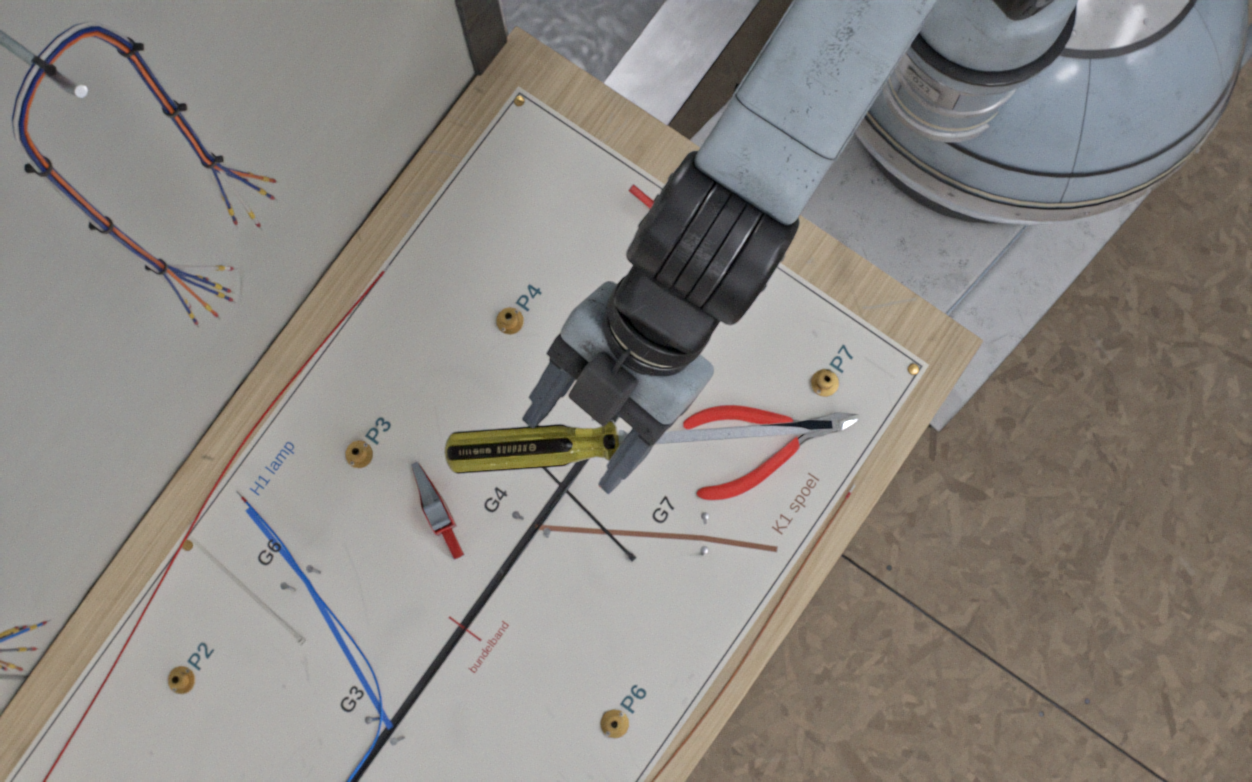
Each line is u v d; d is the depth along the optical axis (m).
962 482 2.262
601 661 1.375
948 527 2.250
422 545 1.398
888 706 2.201
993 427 2.278
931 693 2.204
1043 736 2.188
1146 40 1.627
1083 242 2.182
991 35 1.426
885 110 1.776
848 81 0.876
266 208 1.246
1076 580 2.231
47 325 1.031
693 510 1.400
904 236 2.118
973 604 2.227
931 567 2.239
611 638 1.379
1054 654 2.211
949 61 1.499
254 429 1.420
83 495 1.261
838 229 2.121
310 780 1.359
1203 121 1.738
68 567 1.325
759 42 2.402
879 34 0.868
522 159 1.467
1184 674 2.201
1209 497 2.251
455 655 1.378
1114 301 2.311
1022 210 1.801
